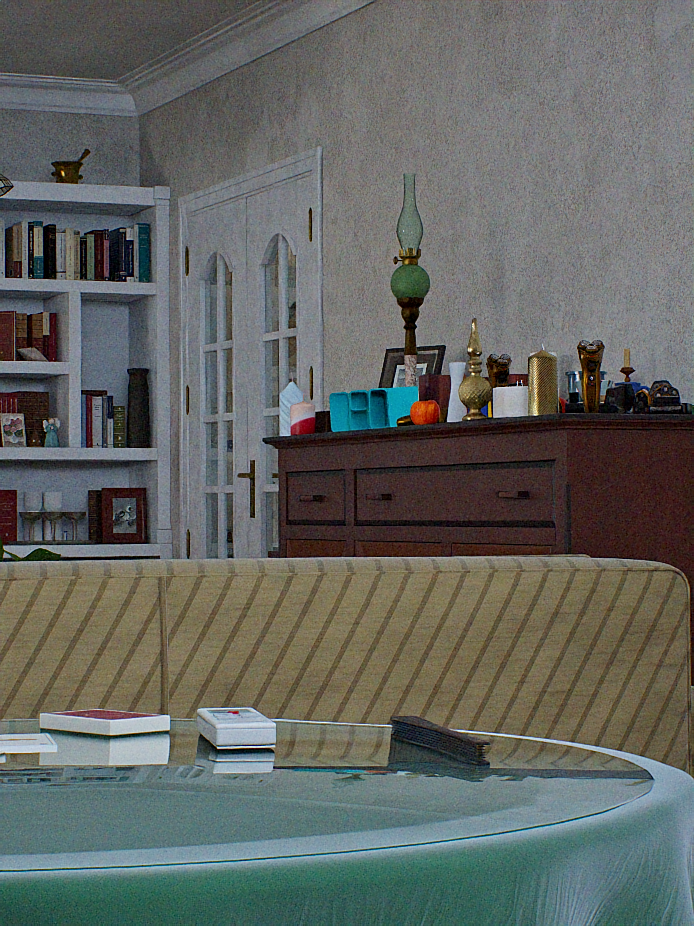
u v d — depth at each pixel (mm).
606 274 6147
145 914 1175
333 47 7812
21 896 1166
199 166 9004
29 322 9286
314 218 7930
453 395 6030
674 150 5839
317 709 3329
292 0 7913
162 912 1178
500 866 1274
